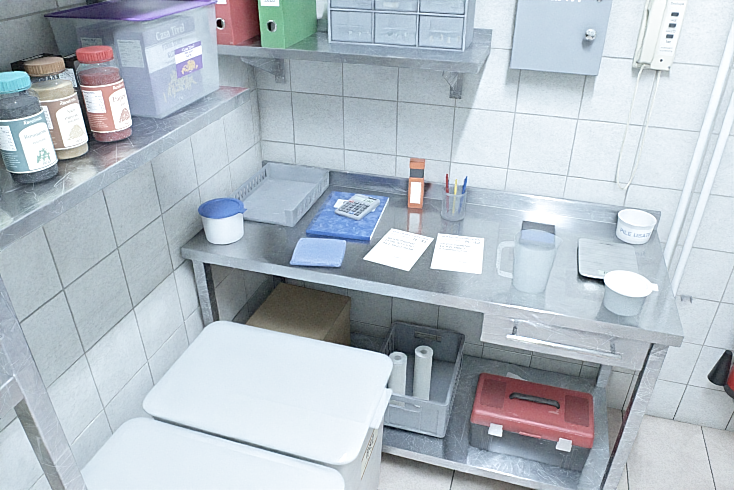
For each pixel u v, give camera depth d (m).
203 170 1.841
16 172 0.876
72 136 0.964
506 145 1.926
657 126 1.753
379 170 2.114
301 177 2.181
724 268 1.911
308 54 1.654
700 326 2.043
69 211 1.316
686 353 2.114
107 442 1.574
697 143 1.718
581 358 1.568
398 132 2.018
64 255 1.321
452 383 2.009
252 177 2.086
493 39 1.770
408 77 1.909
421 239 1.822
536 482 1.859
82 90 1.002
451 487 2.020
